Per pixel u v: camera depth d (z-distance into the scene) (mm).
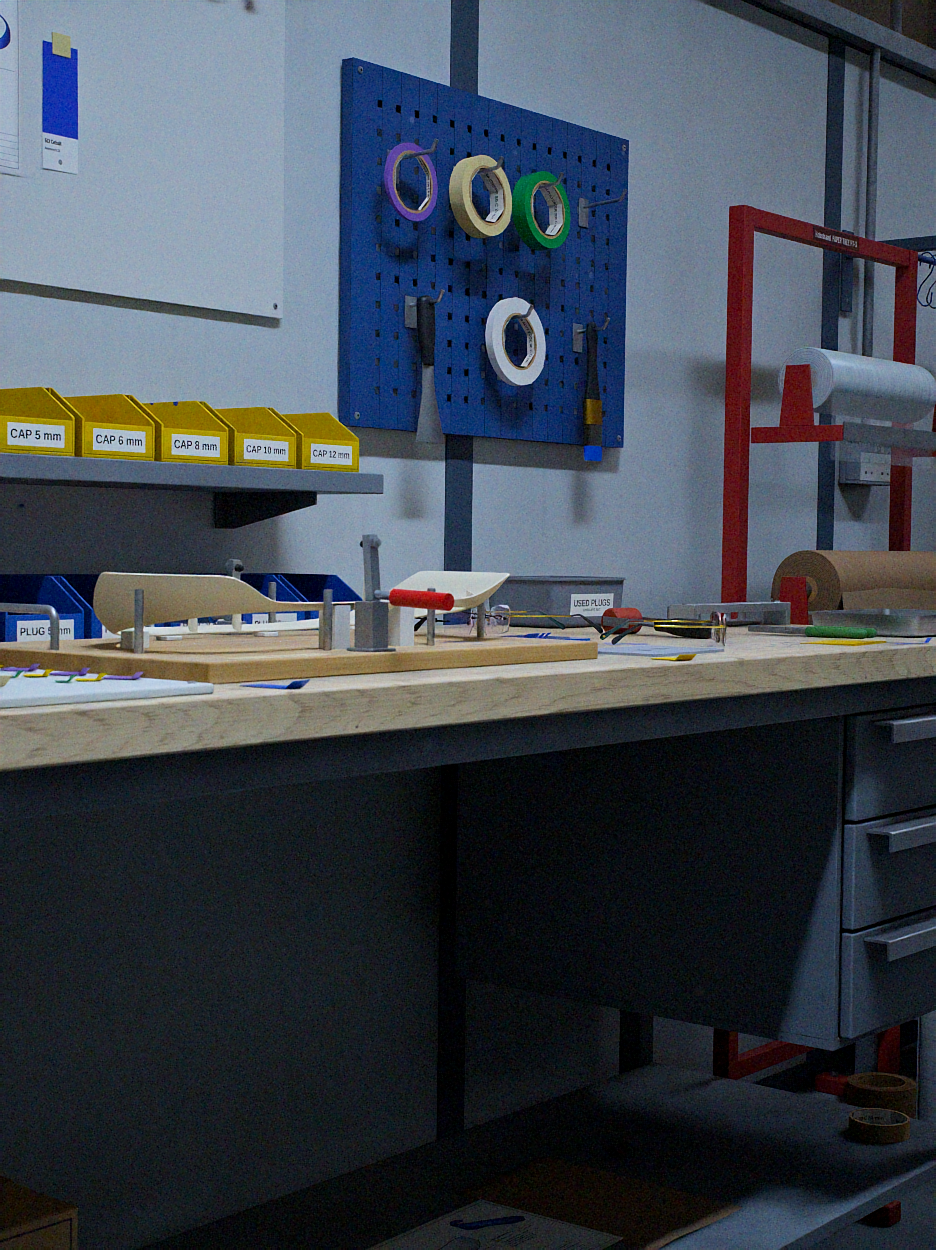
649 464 3171
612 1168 2546
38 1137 2242
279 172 2473
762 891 2364
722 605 2751
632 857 2483
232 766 1507
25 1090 2225
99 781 1404
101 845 2298
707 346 3294
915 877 2428
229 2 2396
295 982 2565
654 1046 3247
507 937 2615
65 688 1393
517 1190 2453
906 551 3315
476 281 2765
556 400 2924
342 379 2575
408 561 2711
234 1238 2275
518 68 2862
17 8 2148
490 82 2812
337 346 2582
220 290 2401
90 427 2038
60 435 2007
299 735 1509
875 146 3674
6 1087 2204
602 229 3000
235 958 2477
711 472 3319
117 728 1365
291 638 1947
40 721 1312
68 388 2234
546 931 2573
